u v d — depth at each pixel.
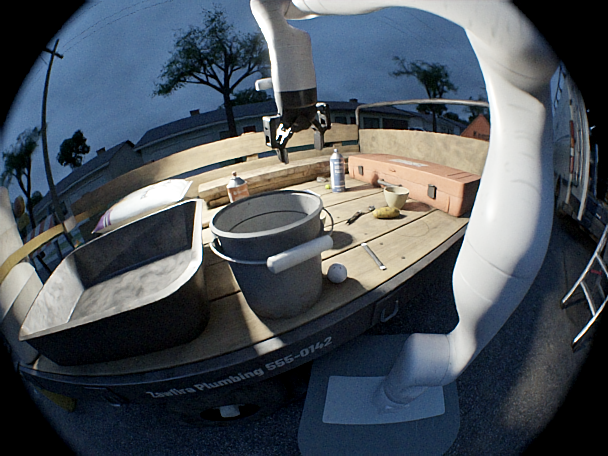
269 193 0.398
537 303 0.544
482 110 10.062
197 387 0.249
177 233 0.595
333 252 0.495
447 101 0.677
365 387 0.412
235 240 0.239
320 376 0.476
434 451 0.170
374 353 0.512
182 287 0.214
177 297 0.226
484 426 0.219
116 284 0.443
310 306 0.344
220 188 0.920
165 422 0.446
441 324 0.792
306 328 0.311
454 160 0.809
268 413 0.505
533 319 0.485
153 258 0.566
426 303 0.943
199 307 0.284
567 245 0.675
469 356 0.146
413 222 0.577
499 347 0.511
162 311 0.218
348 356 0.522
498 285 0.094
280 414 0.562
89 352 0.170
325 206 0.778
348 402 0.382
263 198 0.395
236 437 0.455
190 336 0.279
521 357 0.371
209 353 0.271
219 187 0.916
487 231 0.102
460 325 0.169
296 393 0.587
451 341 0.203
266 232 0.234
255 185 1.040
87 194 0.757
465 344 0.155
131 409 0.436
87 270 0.439
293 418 0.543
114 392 0.173
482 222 0.109
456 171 0.650
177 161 1.013
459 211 0.549
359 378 0.441
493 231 0.096
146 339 0.230
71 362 0.144
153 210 0.701
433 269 0.432
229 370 0.259
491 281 0.100
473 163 0.702
